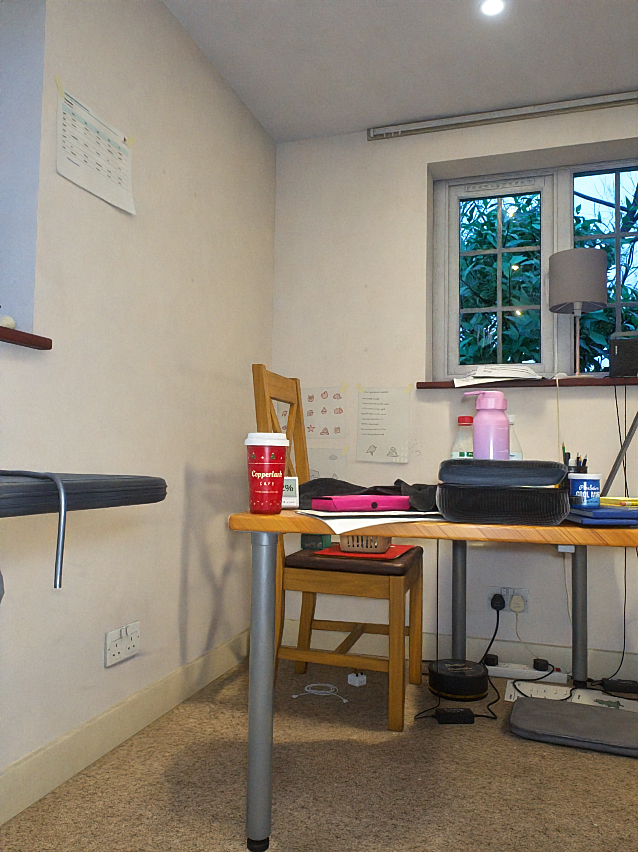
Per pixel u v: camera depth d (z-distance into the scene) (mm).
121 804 1412
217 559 2271
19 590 1394
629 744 1677
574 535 1124
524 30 2037
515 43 2101
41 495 315
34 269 1440
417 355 2556
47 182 1476
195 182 2124
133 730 1765
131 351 1784
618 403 2323
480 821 1370
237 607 2425
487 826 1352
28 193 1457
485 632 2418
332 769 1588
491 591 2411
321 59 2203
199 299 2149
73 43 1559
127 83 1768
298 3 1934
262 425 2006
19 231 1459
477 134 2533
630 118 2365
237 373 2426
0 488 294
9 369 1368
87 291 1608
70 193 1549
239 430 2442
